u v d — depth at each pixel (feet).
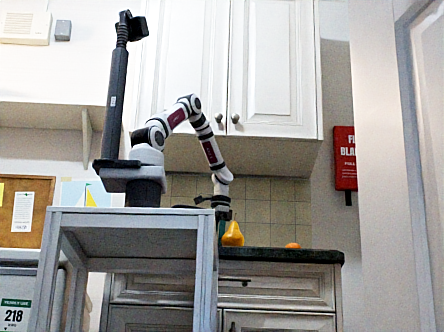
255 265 7.379
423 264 2.863
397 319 2.933
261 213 9.631
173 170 9.791
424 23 3.187
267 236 9.494
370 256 3.214
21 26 10.625
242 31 9.533
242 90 9.142
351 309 9.140
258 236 9.490
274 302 7.215
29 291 6.888
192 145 9.110
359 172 3.445
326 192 9.828
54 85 10.412
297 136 8.891
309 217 9.630
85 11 10.994
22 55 10.614
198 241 5.905
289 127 8.936
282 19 9.643
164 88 9.135
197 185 9.776
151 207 6.597
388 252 3.085
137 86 9.114
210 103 9.050
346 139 10.039
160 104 9.045
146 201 6.596
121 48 7.260
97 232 6.468
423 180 2.994
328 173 9.953
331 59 10.767
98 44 10.743
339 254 7.339
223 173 8.104
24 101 9.454
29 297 6.863
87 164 9.802
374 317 3.093
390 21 3.434
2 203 9.569
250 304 7.202
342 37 10.946
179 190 9.735
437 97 2.968
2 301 6.837
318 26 9.609
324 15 11.113
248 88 9.199
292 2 9.807
